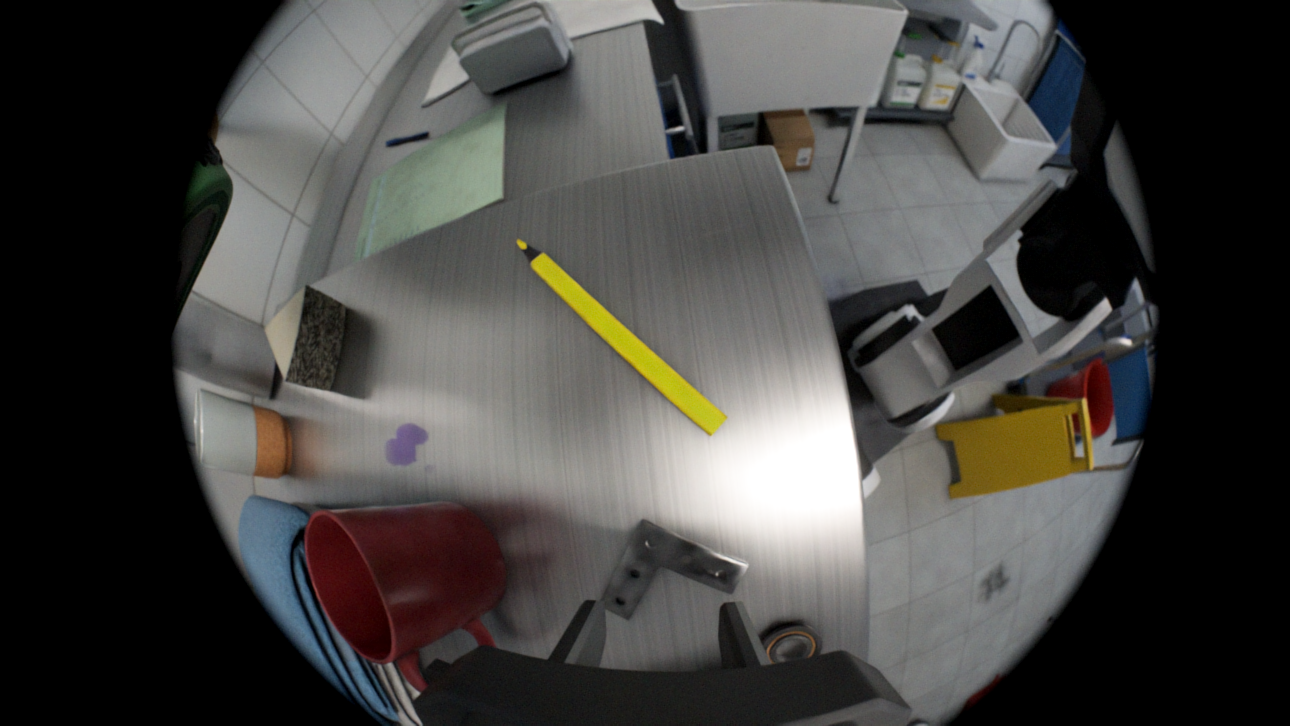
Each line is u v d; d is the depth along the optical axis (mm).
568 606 158
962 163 1279
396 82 587
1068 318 235
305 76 326
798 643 132
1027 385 805
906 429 497
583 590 161
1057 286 227
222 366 177
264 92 237
